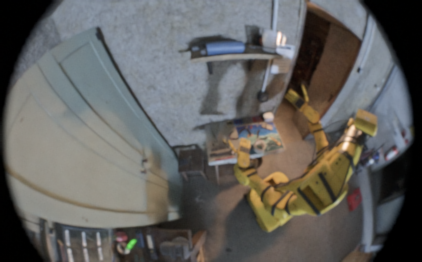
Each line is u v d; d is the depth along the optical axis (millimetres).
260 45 521
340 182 198
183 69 698
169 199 1056
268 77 783
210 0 346
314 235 909
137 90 764
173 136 1307
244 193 1491
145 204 661
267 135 1028
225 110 1051
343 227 740
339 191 183
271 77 778
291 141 1801
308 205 275
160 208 838
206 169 1743
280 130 1945
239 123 1132
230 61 673
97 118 395
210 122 1172
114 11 265
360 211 694
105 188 384
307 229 1006
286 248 940
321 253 666
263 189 550
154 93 816
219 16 429
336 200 179
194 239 846
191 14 406
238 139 1044
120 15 303
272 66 686
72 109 253
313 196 281
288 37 494
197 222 1345
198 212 1420
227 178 1636
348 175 189
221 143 1042
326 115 1177
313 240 868
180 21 433
